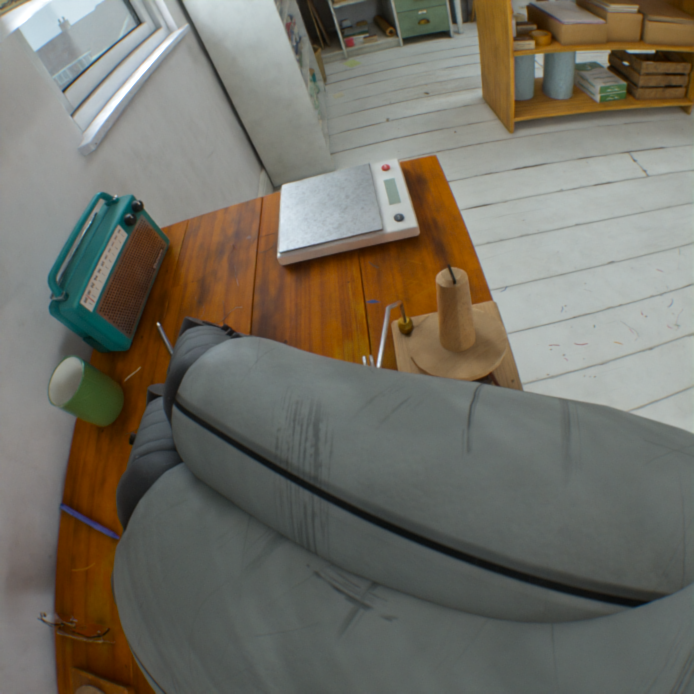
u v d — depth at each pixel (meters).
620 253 1.187
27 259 0.513
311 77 2.046
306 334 0.502
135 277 0.596
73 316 0.485
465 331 0.328
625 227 1.238
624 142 1.488
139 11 0.999
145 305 0.627
